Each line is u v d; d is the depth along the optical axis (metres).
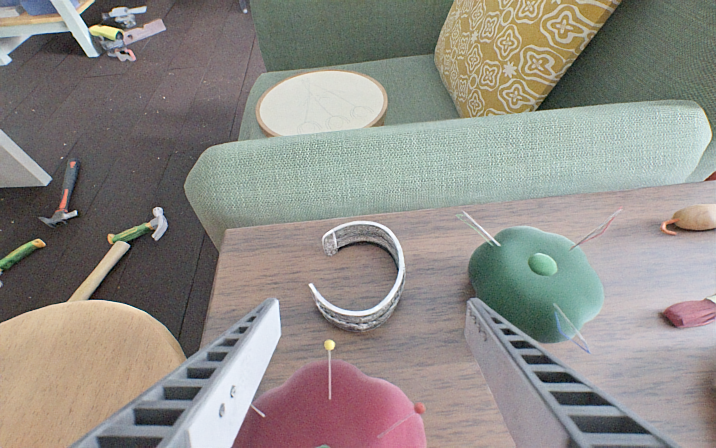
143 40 1.966
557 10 0.387
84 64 1.810
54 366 0.331
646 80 0.376
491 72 0.470
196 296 0.897
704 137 0.337
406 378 0.183
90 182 1.208
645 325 0.194
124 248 0.981
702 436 0.160
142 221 1.076
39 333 0.352
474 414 0.171
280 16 0.704
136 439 0.077
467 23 0.518
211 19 2.113
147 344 0.338
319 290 0.219
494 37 0.458
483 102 0.491
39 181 1.177
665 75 0.357
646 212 0.244
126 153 1.302
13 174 1.151
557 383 0.099
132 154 1.296
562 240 0.190
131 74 1.710
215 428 0.093
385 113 0.480
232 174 0.320
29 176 1.158
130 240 1.030
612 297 0.206
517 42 0.429
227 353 0.111
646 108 0.323
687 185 0.258
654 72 0.367
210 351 0.111
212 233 0.388
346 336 0.199
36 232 1.072
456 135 0.320
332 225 0.253
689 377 0.176
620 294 0.207
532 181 0.328
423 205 0.336
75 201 1.151
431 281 0.219
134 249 1.007
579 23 0.381
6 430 0.298
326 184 0.322
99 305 0.368
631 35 0.391
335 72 0.550
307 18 0.710
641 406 0.169
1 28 1.737
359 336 0.199
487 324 0.129
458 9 0.553
